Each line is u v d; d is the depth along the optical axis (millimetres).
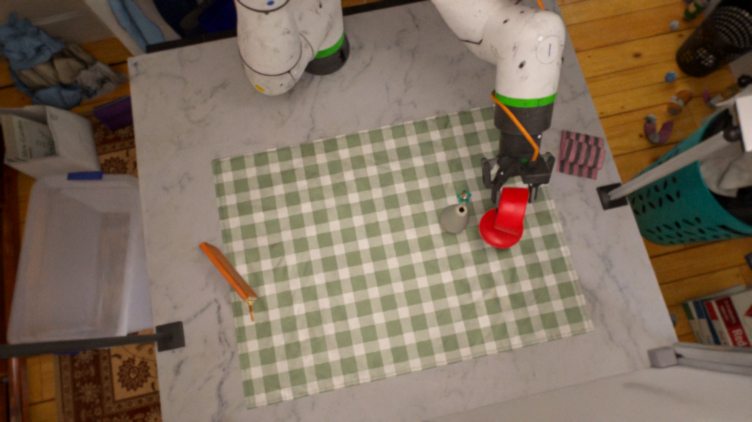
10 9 1843
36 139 1804
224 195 1077
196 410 967
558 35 663
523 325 1003
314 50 954
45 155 1815
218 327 1007
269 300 1019
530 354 989
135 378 1749
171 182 1086
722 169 1391
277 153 1101
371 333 1001
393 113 1124
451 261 1037
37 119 1876
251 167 1093
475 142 1104
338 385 976
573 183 1079
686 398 723
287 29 762
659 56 2065
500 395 970
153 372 1754
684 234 1622
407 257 1040
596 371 980
